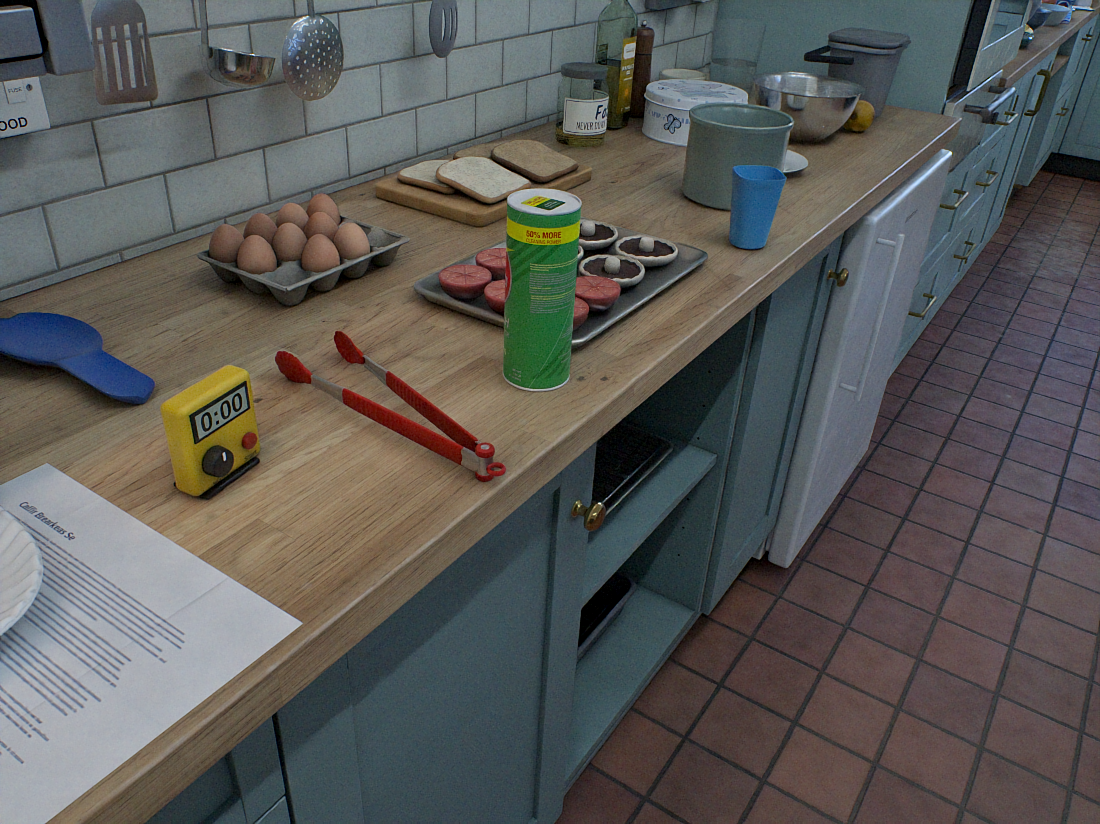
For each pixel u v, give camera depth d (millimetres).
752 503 1700
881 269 1708
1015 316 3271
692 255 1146
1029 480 2371
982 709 1704
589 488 983
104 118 988
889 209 1596
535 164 1350
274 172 1211
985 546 2125
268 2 1114
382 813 846
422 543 659
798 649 1814
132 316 946
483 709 963
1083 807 1531
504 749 1054
